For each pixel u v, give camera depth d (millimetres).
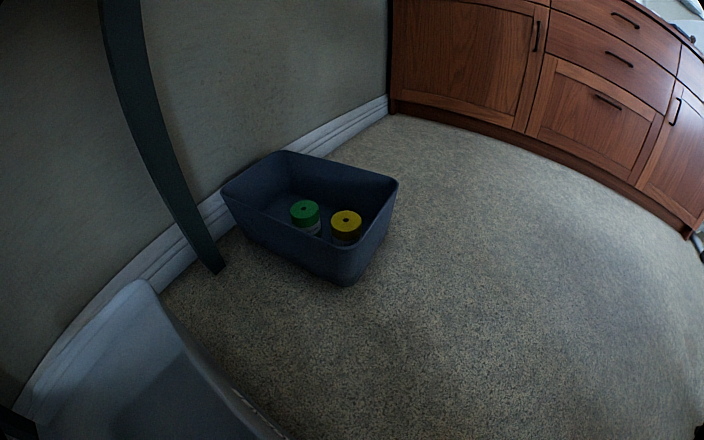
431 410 241
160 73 259
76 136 173
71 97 144
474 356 292
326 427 231
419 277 409
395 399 258
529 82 625
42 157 128
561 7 379
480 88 755
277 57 453
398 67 871
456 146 808
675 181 341
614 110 457
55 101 122
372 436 221
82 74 145
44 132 121
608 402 159
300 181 550
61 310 177
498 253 439
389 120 992
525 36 535
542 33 486
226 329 331
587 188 633
